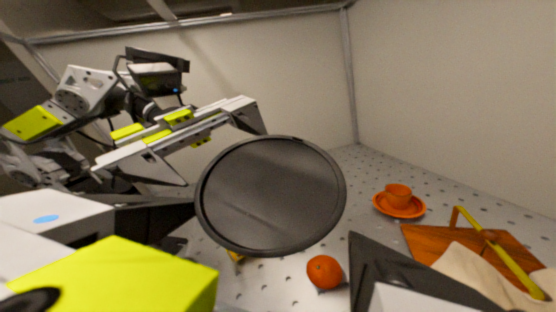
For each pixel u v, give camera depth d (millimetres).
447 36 458
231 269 429
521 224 411
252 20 688
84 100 245
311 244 89
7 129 282
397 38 581
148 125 237
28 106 1223
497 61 393
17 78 1152
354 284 69
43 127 273
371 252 73
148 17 1279
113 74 231
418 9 494
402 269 61
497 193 491
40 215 62
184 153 838
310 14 726
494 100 422
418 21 505
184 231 563
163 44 655
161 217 94
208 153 865
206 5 1303
